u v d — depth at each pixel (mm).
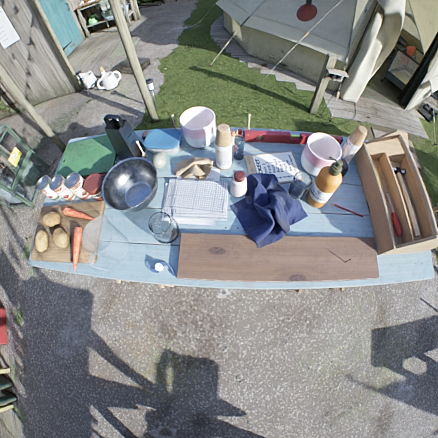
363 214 758
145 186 822
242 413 1098
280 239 713
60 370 1174
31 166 1622
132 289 1415
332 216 758
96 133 1973
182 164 832
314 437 986
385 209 656
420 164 1755
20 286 1408
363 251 686
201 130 769
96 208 774
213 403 1131
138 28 3097
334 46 1631
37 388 1088
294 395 1128
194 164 797
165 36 2797
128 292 1407
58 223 737
